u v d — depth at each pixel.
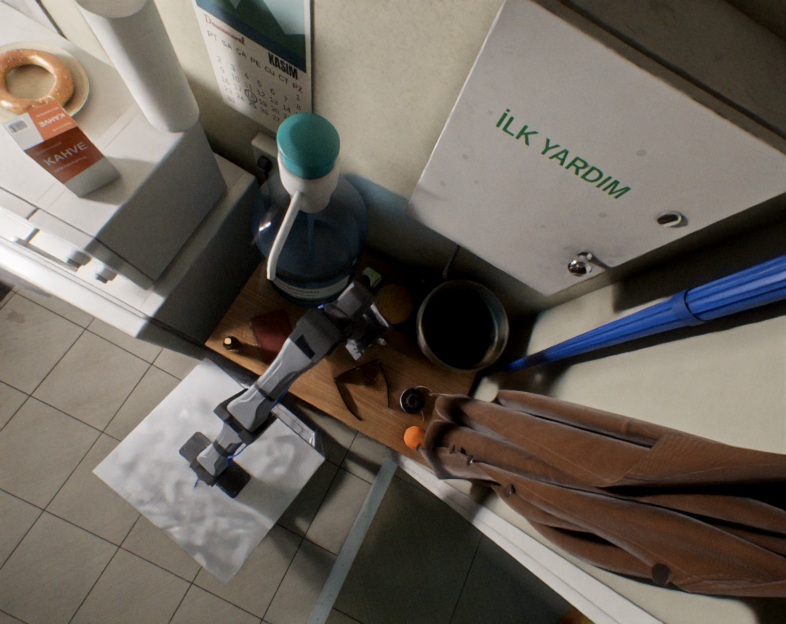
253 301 1.059
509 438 0.505
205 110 0.926
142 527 1.513
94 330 1.642
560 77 0.341
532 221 0.523
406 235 0.987
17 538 1.440
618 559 0.413
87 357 1.614
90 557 1.464
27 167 0.676
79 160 0.622
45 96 0.681
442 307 1.085
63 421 1.547
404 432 1.052
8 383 1.544
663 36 0.318
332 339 0.604
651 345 0.575
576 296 0.853
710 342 0.487
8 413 1.521
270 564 1.562
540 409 0.488
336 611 1.567
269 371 0.623
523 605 1.703
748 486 0.317
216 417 1.002
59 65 0.694
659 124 0.337
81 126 0.709
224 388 1.022
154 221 0.793
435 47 0.505
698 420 0.449
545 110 0.374
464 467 0.621
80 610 1.425
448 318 1.137
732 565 0.275
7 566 1.417
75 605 1.425
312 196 0.625
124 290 0.911
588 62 0.321
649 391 0.534
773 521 0.250
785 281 0.383
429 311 1.071
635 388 0.560
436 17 0.472
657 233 0.439
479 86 0.386
